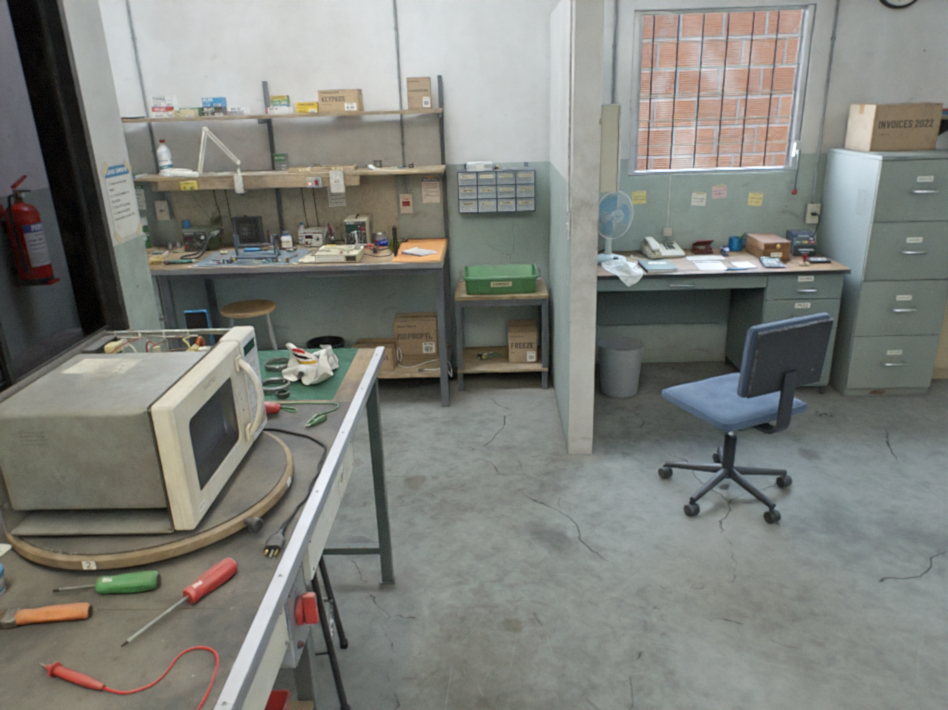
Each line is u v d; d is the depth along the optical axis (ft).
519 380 14.738
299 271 12.652
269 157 14.172
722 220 14.406
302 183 13.427
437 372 13.600
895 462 11.095
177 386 4.274
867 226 12.456
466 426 12.778
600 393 13.976
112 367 4.728
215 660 3.547
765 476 10.823
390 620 8.108
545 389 14.250
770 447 11.681
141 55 13.581
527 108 13.759
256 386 5.068
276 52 13.513
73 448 4.157
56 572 4.259
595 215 10.362
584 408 11.402
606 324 15.040
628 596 8.364
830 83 13.494
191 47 13.514
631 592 8.429
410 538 9.598
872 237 12.399
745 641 7.629
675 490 10.529
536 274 13.689
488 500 10.432
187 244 13.964
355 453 11.942
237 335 5.170
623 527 9.683
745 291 13.890
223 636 3.704
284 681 7.307
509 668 7.376
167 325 13.179
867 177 12.419
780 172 14.065
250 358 5.289
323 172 13.375
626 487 10.651
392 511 10.237
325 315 15.264
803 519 9.726
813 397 13.481
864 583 8.448
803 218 14.359
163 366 4.723
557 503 10.298
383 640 7.814
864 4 13.028
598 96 9.811
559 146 11.969
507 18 13.231
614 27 13.194
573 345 11.045
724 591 8.393
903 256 12.500
